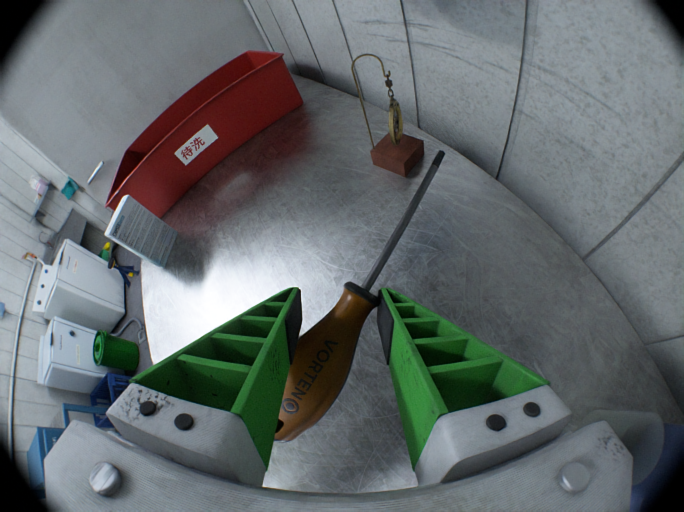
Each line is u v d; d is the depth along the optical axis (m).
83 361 0.925
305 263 0.327
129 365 1.227
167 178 0.445
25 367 0.520
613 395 0.135
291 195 0.391
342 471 0.199
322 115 0.481
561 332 0.200
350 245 0.322
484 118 0.280
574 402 0.157
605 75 0.089
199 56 0.597
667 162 0.072
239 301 0.329
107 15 0.238
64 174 1.189
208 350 0.067
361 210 0.341
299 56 0.602
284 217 0.373
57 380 0.687
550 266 0.236
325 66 0.539
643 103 0.069
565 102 0.151
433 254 0.287
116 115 0.524
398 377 0.076
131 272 1.710
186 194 0.504
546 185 0.253
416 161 0.349
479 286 0.255
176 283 0.384
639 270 0.148
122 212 0.309
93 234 1.825
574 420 0.147
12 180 0.672
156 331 0.351
